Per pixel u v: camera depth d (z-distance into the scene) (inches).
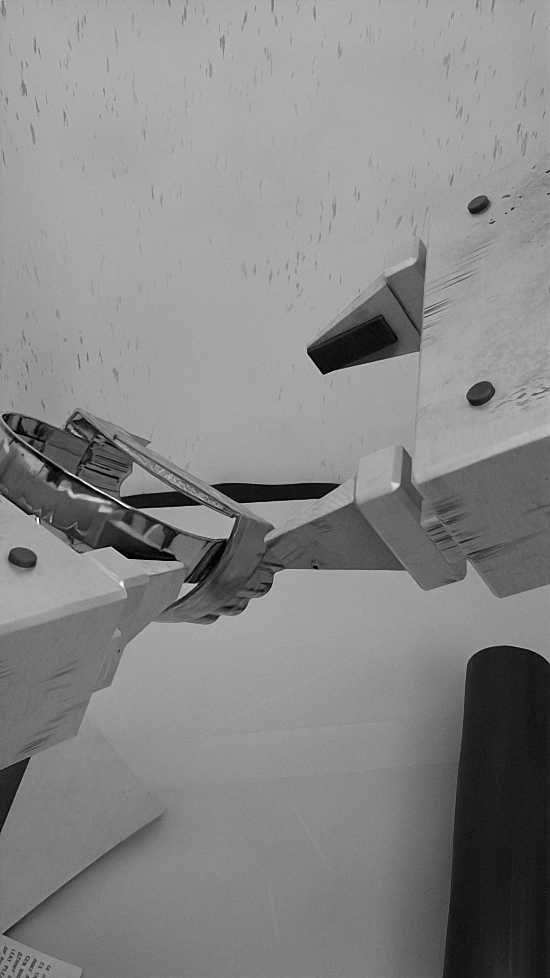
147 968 19.08
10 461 10.19
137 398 26.33
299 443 28.41
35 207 21.91
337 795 22.00
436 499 7.70
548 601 26.57
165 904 20.01
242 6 19.74
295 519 9.14
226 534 27.86
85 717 23.16
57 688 8.08
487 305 8.78
